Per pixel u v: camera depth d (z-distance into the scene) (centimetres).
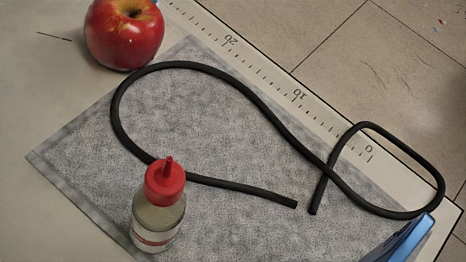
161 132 48.4
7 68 49.1
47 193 43.4
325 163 48.6
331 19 174.3
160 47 54.4
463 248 136.9
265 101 52.9
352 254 45.7
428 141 154.2
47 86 49.0
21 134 45.8
